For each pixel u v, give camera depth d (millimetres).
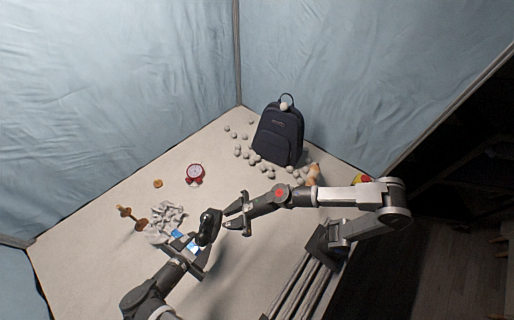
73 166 739
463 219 1497
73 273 696
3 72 496
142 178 953
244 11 909
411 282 1393
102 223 810
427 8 530
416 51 597
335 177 980
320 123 1003
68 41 556
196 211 852
